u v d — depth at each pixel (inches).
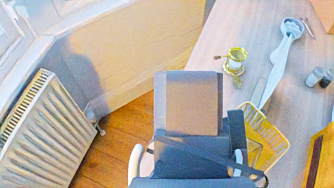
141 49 50.03
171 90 6.17
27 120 29.33
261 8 36.40
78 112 41.56
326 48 32.46
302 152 24.84
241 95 28.54
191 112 6.19
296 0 37.95
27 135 30.38
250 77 29.80
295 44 32.65
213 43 32.57
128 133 58.08
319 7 35.27
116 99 57.42
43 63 35.11
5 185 27.77
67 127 39.93
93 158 54.69
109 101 56.33
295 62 31.01
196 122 6.20
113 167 53.68
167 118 6.20
